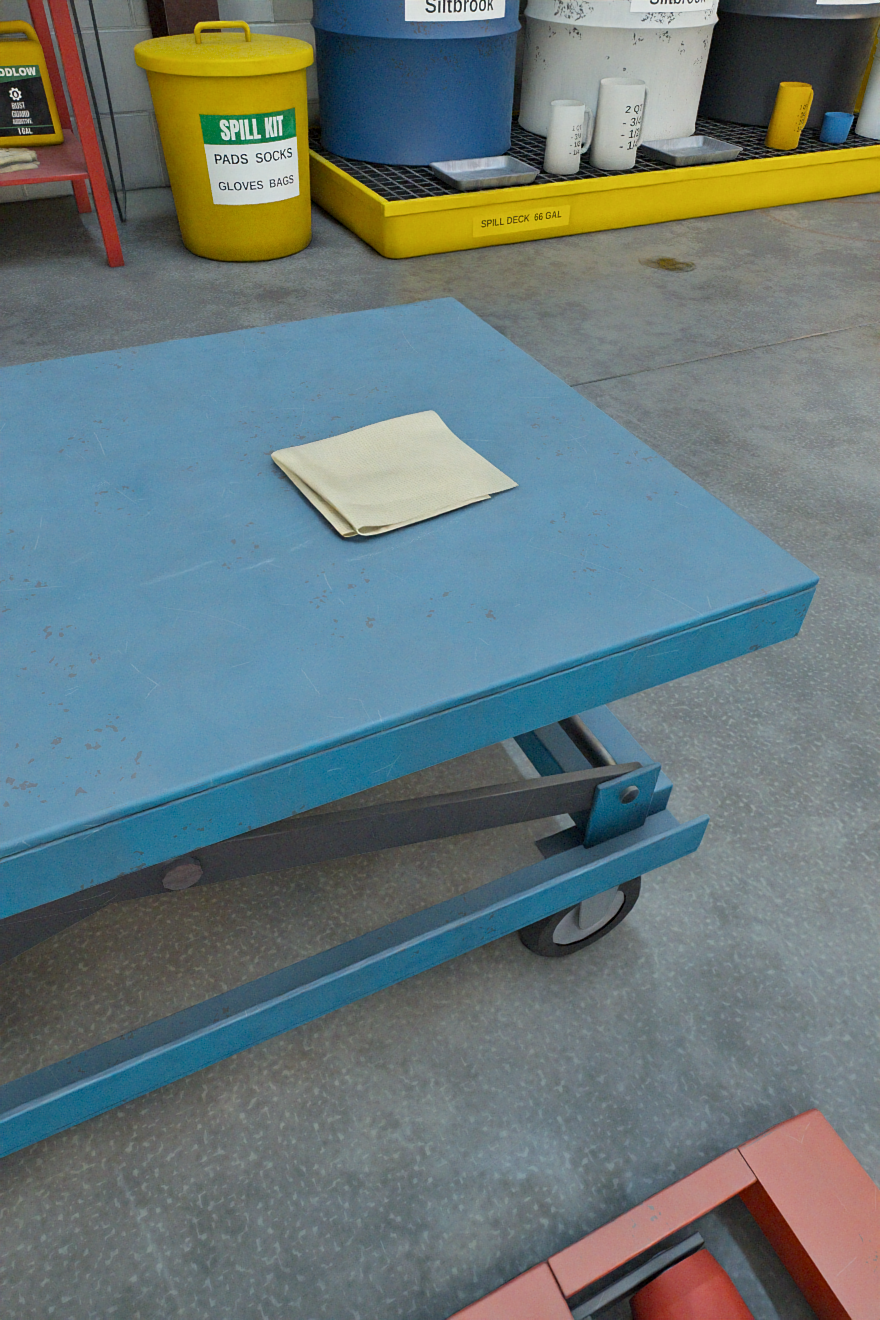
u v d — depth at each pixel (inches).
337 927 32.52
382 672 17.49
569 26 97.46
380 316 31.47
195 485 22.66
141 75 98.86
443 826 23.79
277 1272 24.51
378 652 17.94
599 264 88.50
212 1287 24.23
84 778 15.33
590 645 18.22
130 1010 30.03
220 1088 28.16
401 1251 24.93
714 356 72.19
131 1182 26.12
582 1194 26.08
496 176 88.01
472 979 31.08
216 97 76.73
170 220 96.94
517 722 18.44
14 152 80.94
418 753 17.60
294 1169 26.45
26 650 17.80
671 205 98.29
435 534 21.17
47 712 16.51
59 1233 25.12
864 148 104.80
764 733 40.29
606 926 31.35
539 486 22.92
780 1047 29.47
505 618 18.83
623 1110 27.88
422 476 22.83
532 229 92.30
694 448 60.31
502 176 88.24
